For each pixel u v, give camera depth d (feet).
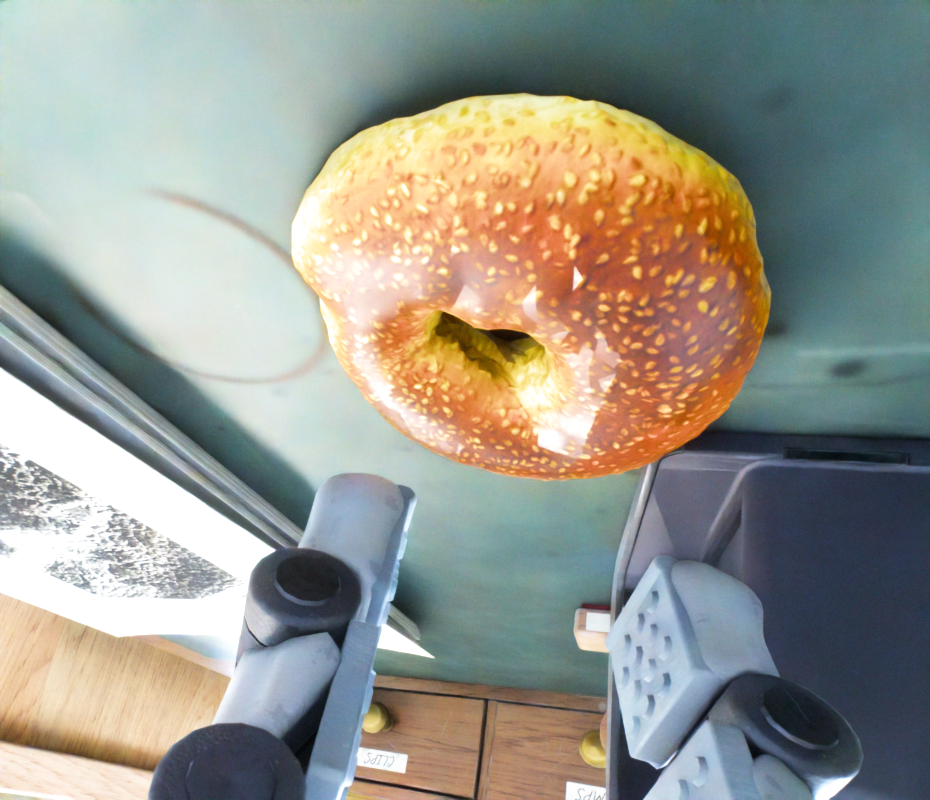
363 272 0.497
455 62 0.442
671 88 0.435
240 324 0.709
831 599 0.646
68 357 0.779
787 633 0.642
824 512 0.674
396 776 2.026
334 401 0.803
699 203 0.432
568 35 0.419
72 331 0.782
